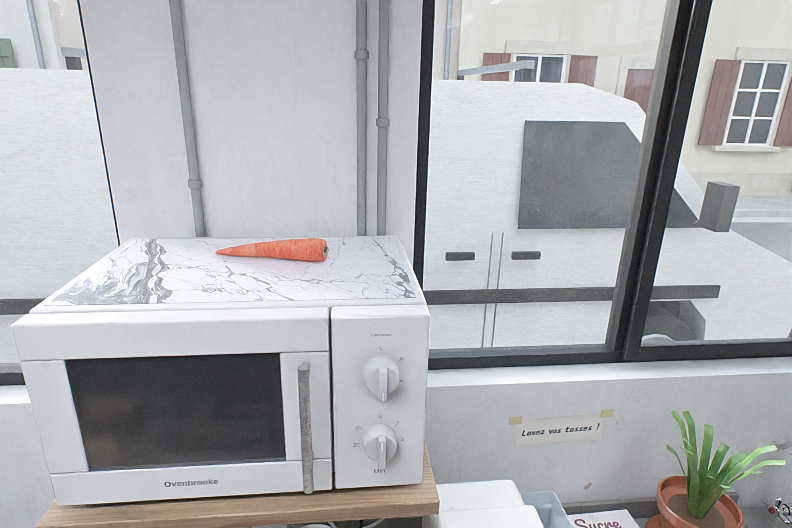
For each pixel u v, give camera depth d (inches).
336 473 24.16
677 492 41.71
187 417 22.64
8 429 36.63
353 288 24.21
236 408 22.75
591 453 43.00
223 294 23.19
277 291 23.66
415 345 22.24
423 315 21.83
